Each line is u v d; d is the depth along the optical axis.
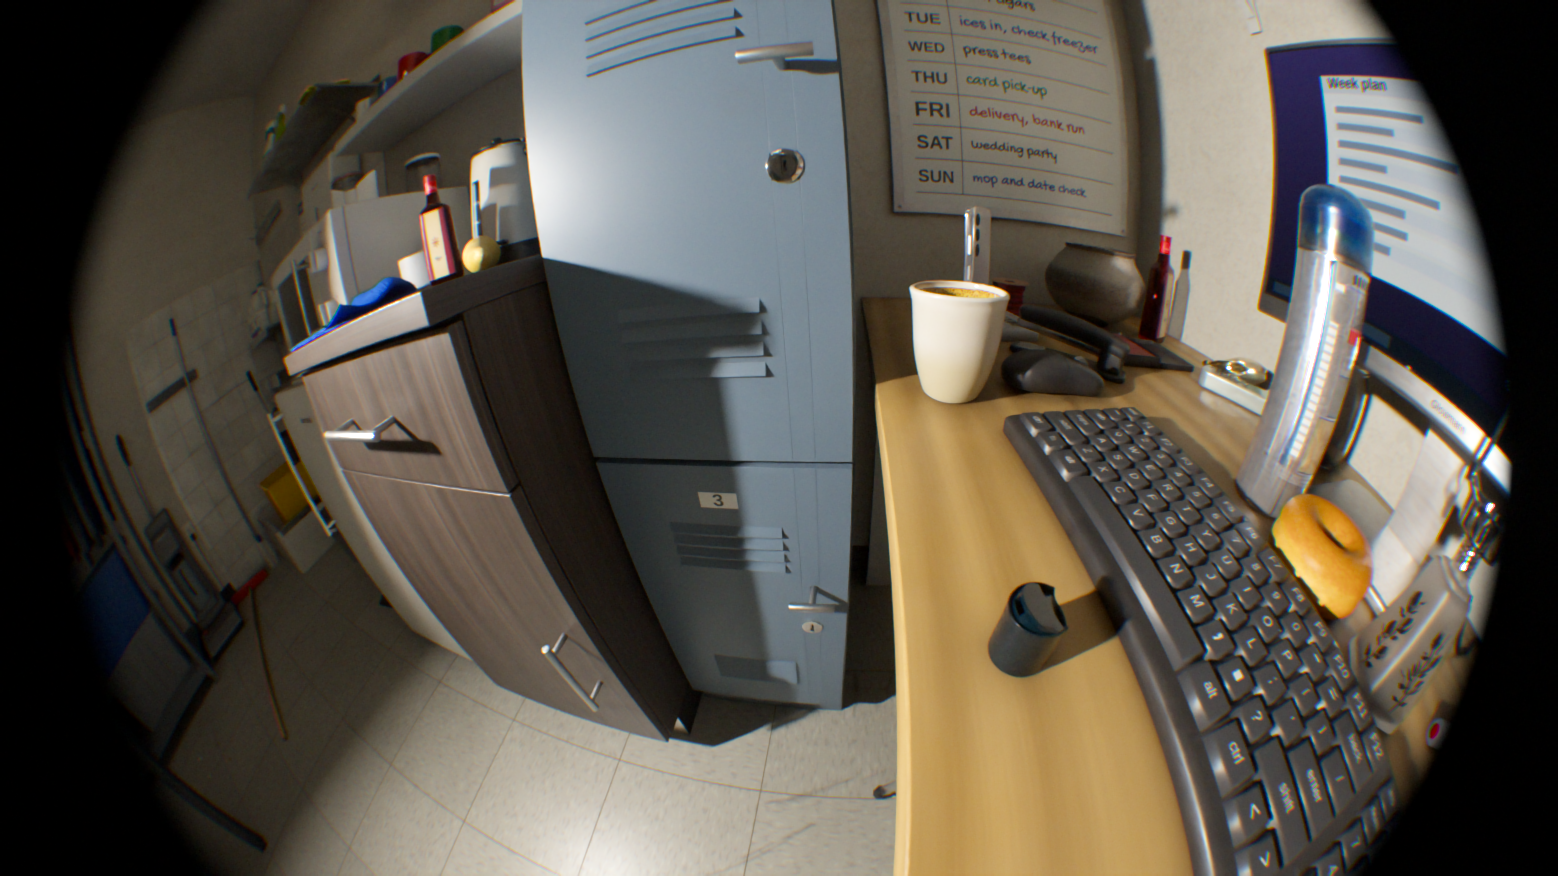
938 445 0.288
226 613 0.561
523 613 0.458
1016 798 0.090
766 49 0.216
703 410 0.416
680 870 0.462
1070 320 0.384
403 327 0.243
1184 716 0.081
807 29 0.229
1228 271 0.363
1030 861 0.068
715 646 0.636
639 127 0.286
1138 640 0.118
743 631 0.599
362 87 0.483
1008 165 0.585
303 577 0.984
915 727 0.123
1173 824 0.054
